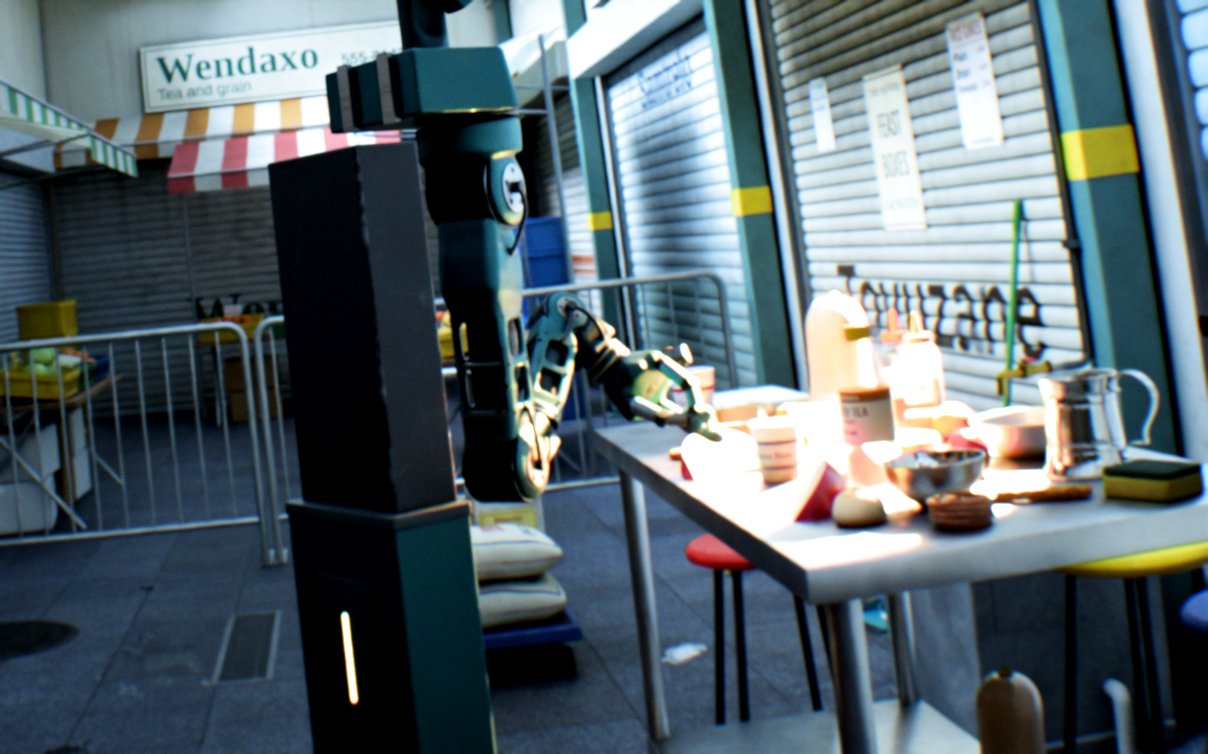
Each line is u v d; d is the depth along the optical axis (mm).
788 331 6921
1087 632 3279
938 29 5038
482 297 1881
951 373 5206
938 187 5187
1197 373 3498
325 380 1813
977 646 3282
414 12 1943
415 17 1942
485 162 1907
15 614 6228
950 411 2158
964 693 3362
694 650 4635
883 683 4044
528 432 1878
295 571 1847
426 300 1766
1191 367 3524
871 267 5907
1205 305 3487
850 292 6223
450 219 1924
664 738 2650
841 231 6268
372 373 1729
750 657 4479
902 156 5465
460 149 1903
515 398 1871
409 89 1832
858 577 1518
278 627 5576
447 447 1742
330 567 1779
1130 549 1515
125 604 6239
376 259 1742
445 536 1702
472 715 1675
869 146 5844
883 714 2614
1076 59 3726
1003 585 3301
